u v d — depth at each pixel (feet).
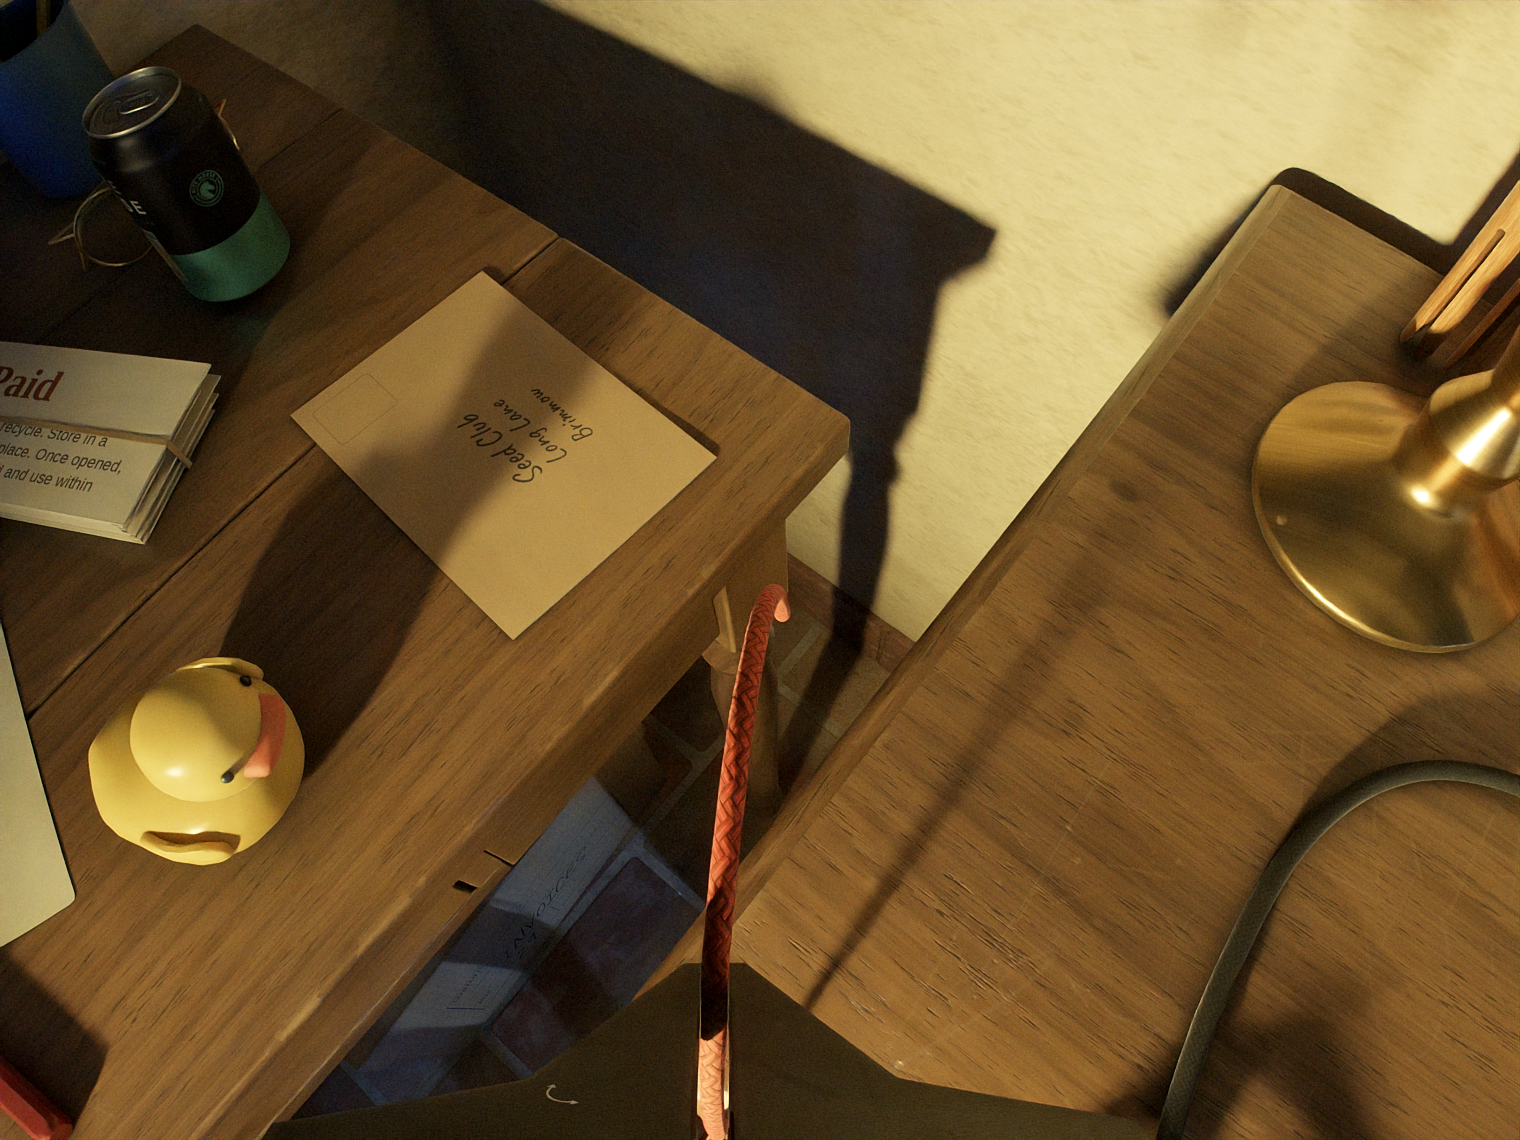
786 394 1.310
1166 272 1.500
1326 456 0.913
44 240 1.500
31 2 1.384
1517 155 0.994
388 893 1.023
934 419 2.267
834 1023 0.754
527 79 2.294
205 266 1.310
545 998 3.234
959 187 1.659
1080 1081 0.731
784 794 3.535
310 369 1.346
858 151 1.755
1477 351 0.966
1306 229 1.134
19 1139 0.896
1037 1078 0.733
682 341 1.353
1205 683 0.875
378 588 1.187
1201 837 0.813
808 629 3.830
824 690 3.714
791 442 1.275
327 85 2.184
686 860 3.436
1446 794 0.823
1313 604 0.909
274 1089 1.221
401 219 1.477
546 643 1.151
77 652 1.154
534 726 1.105
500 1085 0.281
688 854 3.445
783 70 1.716
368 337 1.369
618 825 3.319
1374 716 0.858
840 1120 0.264
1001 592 0.919
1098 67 1.299
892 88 1.583
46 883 1.022
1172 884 0.797
